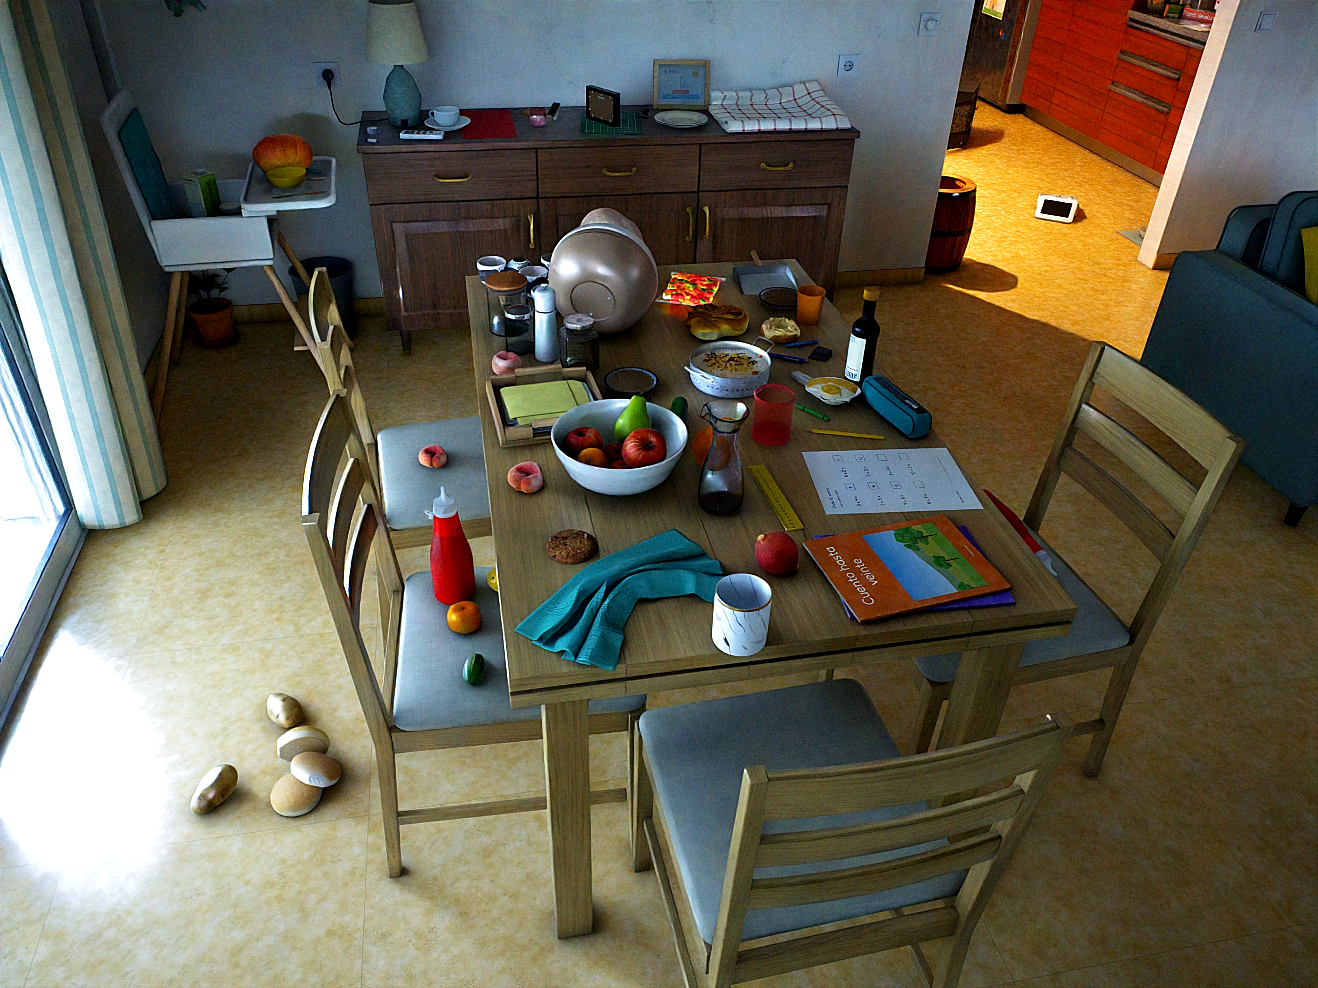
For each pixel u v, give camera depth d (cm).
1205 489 181.6
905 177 428.3
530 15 362.3
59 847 204.2
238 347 387.5
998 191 572.0
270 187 318.3
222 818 211.0
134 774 219.7
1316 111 450.1
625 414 185.3
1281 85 439.2
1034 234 515.6
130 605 264.6
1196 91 441.5
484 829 210.6
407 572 279.0
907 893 150.2
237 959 185.8
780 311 250.5
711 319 235.4
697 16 374.0
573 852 175.7
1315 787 225.9
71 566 276.1
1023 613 158.9
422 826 210.7
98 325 267.0
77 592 268.3
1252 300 309.2
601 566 165.4
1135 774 227.5
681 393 214.5
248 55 351.5
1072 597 206.7
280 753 218.4
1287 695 249.3
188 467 318.7
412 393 361.7
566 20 365.7
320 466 164.2
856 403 213.1
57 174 244.9
